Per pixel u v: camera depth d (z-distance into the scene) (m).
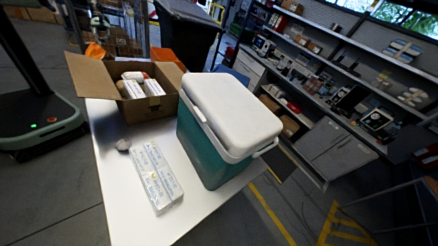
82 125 1.270
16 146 0.961
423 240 1.554
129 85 0.645
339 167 1.787
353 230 1.671
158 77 0.831
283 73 2.109
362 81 1.746
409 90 1.551
